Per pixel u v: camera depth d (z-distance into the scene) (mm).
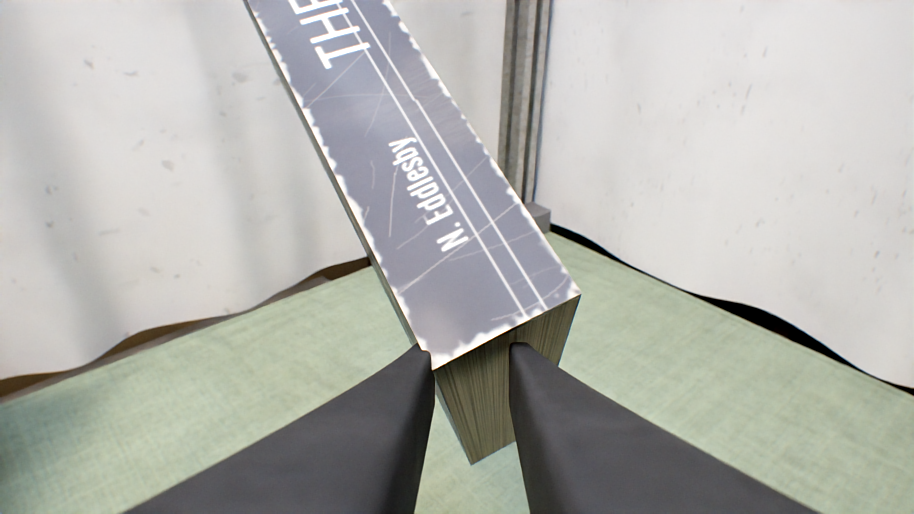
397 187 117
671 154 695
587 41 753
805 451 507
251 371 582
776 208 645
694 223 697
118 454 488
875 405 560
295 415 531
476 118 824
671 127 686
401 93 128
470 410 144
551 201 884
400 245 112
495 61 797
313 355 606
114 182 559
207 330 639
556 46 787
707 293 721
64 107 513
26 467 475
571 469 51
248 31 577
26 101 489
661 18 662
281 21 140
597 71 757
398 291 108
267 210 661
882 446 515
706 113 648
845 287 609
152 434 508
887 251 564
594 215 831
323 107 128
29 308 539
